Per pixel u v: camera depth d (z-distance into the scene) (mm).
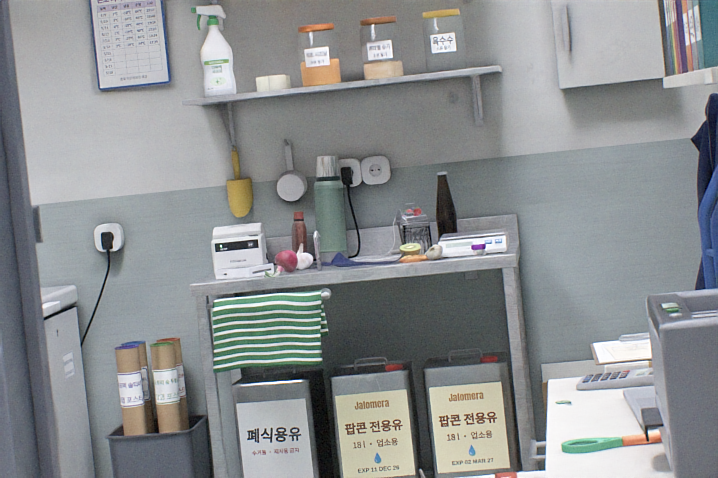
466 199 5443
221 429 5139
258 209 5530
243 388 5228
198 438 5415
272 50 5500
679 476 2453
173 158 5559
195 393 5586
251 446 5230
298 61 5491
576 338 5419
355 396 5174
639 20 5270
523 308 5436
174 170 5560
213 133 5538
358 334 5508
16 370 1501
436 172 5451
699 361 2441
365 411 5173
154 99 5557
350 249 5483
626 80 5284
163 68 5530
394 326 5492
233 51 5517
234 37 5514
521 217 5423
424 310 5477
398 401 5164
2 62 1525
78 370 5509
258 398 5221
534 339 5436
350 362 5516
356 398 5174
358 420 5176
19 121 1537
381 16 5450
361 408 5174
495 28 5405
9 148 1527
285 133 5507
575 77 5304
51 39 5592
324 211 5353
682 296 2795
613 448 2786
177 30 5537
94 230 5604
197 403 5587
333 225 5350
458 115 5433
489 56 5412
